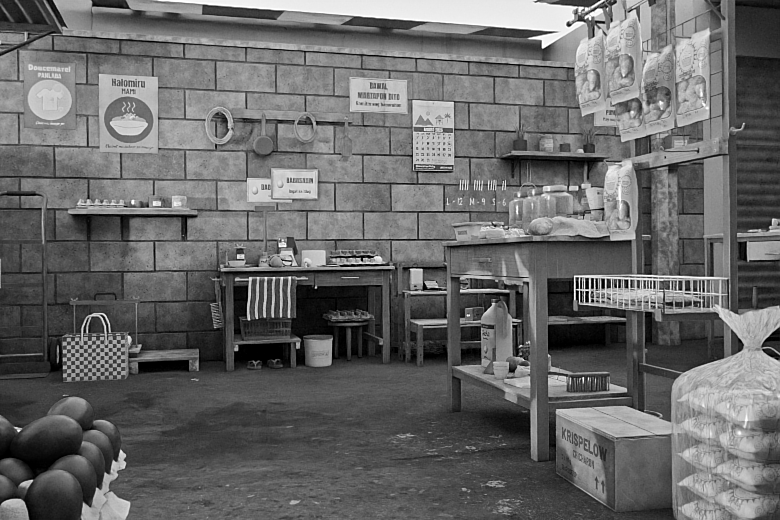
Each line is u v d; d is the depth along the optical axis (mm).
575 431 2113
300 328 4970
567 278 2449
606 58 2088
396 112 5140
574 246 2410
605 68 2173
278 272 4441
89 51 4625
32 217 4539
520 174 5390
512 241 2498
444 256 5236
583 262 2418
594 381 2531
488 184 5317
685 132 5747
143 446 2618
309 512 1918
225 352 4743
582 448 2072
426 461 2388
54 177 4576
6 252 4500
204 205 4805
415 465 2344
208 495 2065
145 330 4708
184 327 4770
